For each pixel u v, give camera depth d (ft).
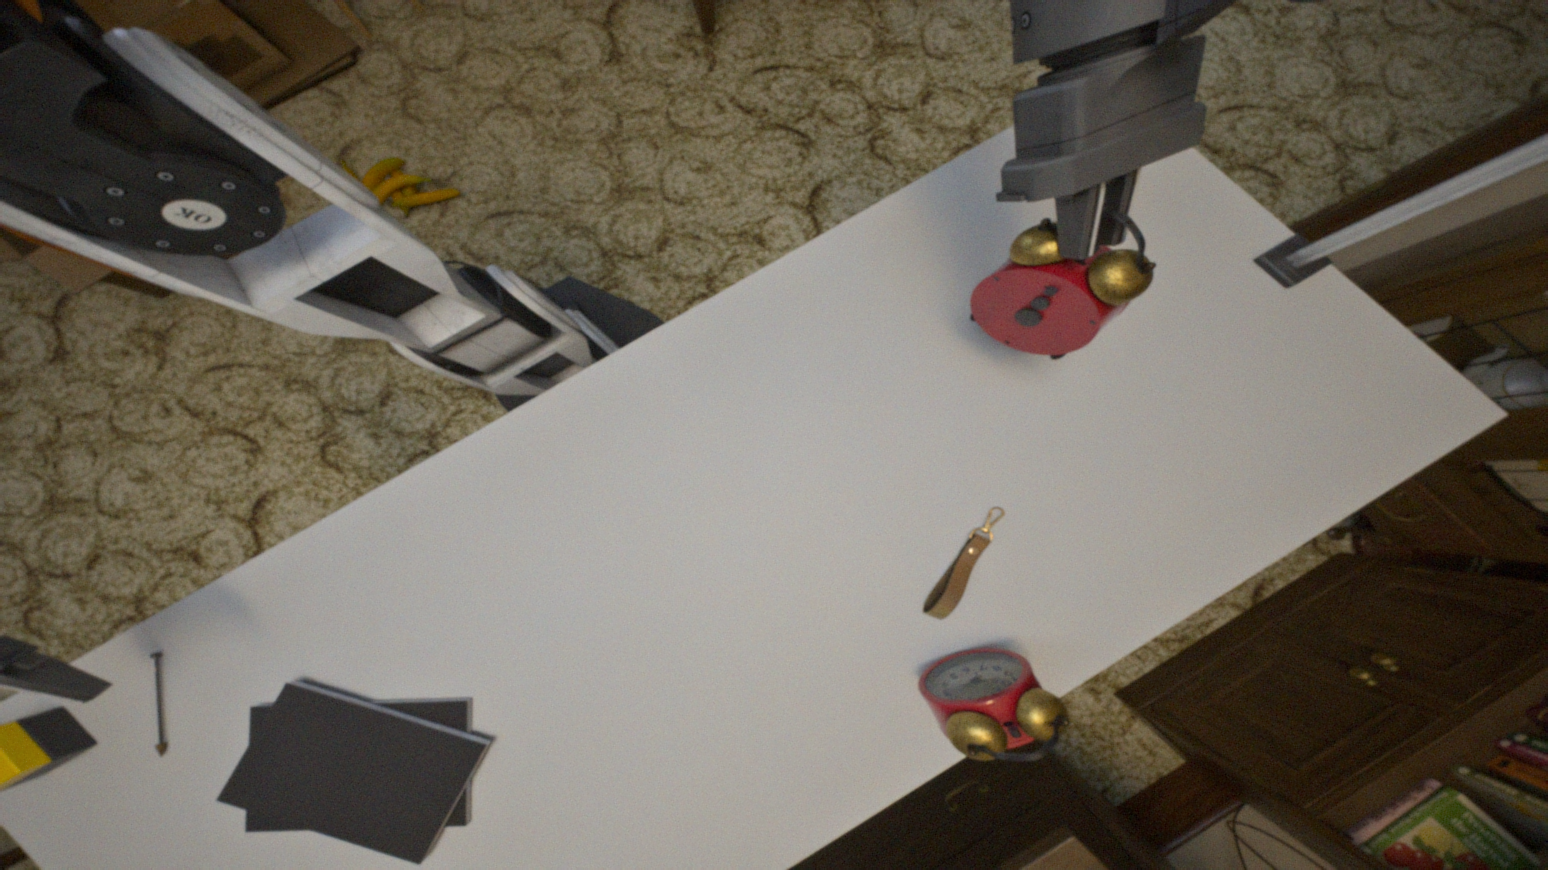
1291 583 4.166
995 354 1.848
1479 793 2.538
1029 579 1.785
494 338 2.084
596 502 1.800
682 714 1.745
